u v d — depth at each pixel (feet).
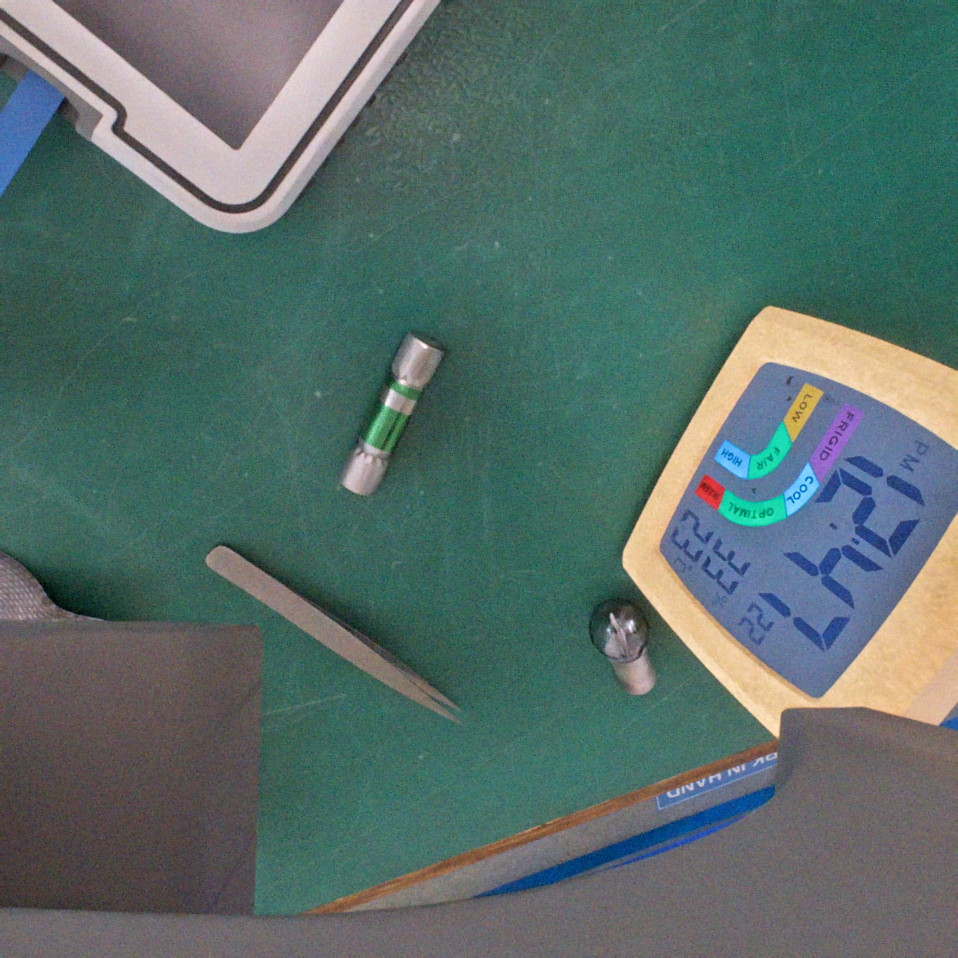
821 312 0.886
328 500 0.850
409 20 0.597
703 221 0.809
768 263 0.846
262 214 0.633
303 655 0.930
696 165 0.782
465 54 0.693
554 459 0.891
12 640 0.195
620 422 0.890
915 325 0.922
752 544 0.780
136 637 0.233
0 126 0.585
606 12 0.704
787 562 0.740
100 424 0.761
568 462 0.897
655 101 0.747
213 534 0.837
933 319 0.924
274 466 0.820
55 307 0.707
